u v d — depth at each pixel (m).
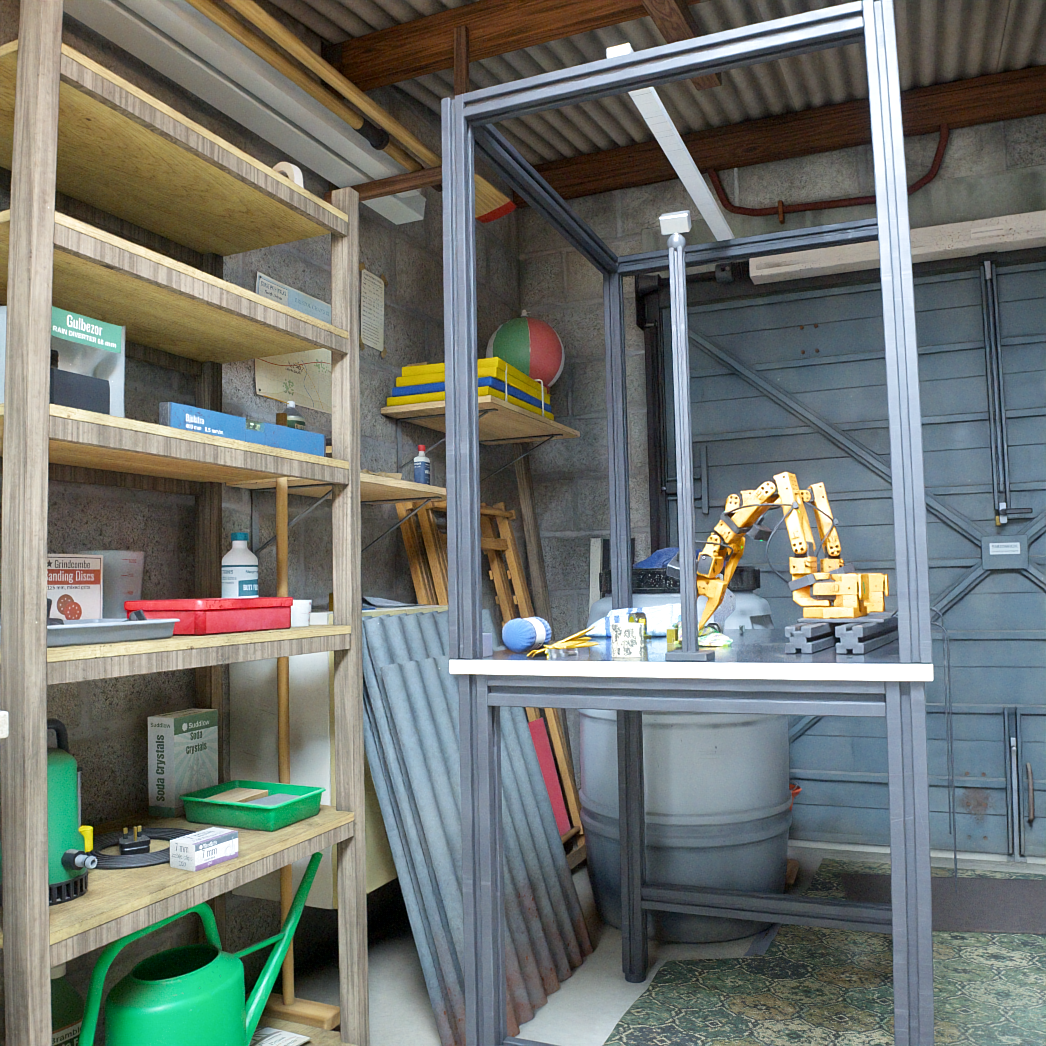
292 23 2.397
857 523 3.205
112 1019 1.385
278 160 2.325
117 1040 1.377
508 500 3.535
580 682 1.359
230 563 1.806
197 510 1.968
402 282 2.873
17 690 1.135
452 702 2.121
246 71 1.861
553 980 2.084
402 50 2.430
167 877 1.378
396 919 2.572
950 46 2.797
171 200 1.713
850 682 1.214
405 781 1.895
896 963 1.173
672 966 2.194
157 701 1.884
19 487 1.151
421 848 1.885
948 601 3.040
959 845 3.023
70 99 1.340
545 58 2.750
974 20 2.643
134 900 1.276
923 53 2.847
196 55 1.819
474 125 1.500
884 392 3.190
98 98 1.288
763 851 2.365
